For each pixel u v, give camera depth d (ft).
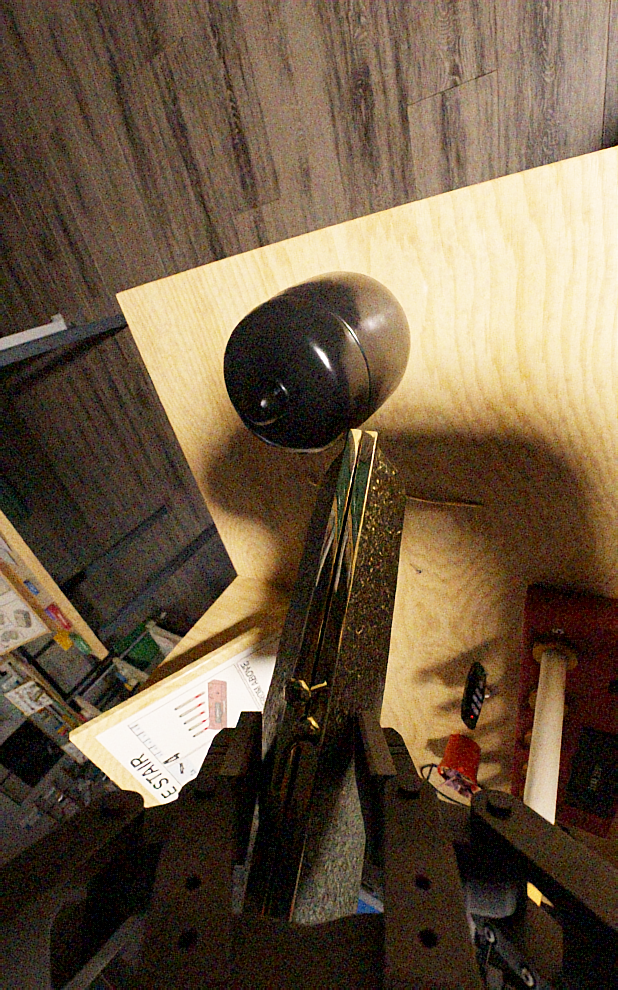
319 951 0.180
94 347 6.266
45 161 4.734
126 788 1.516
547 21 2.290
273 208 3.729
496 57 2.488
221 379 1.348
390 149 3.041
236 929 0.194
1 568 5.320
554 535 1.057
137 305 1.353
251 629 1.559
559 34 2.297
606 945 0.186
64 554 13.339
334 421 0.724
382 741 0.367
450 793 2.241
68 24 3.679
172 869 0.204
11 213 5.538
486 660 1.462
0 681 19.196
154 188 4.220
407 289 0.906
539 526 1.064
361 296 0.758
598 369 0.807
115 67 3.700
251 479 1.561
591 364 0.808
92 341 6.208
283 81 3.126
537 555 1.116
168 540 8.703
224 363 0.779
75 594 15.616
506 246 0.772
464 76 2.610
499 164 2.782
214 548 7.869
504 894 0.251
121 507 8.990
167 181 4.102
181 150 3.847
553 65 2.382
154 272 4.849
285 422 0.768
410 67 2.716
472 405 0.978
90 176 4.535
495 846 0.252
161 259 4.690
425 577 1.383
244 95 3.315
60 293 5.960
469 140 2.785
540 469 0.980
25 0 3.742
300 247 0.973
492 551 1.184
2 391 8.862
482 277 0.821
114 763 1.445
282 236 3.836
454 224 0.794
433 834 0.250
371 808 0.315
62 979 0.211
